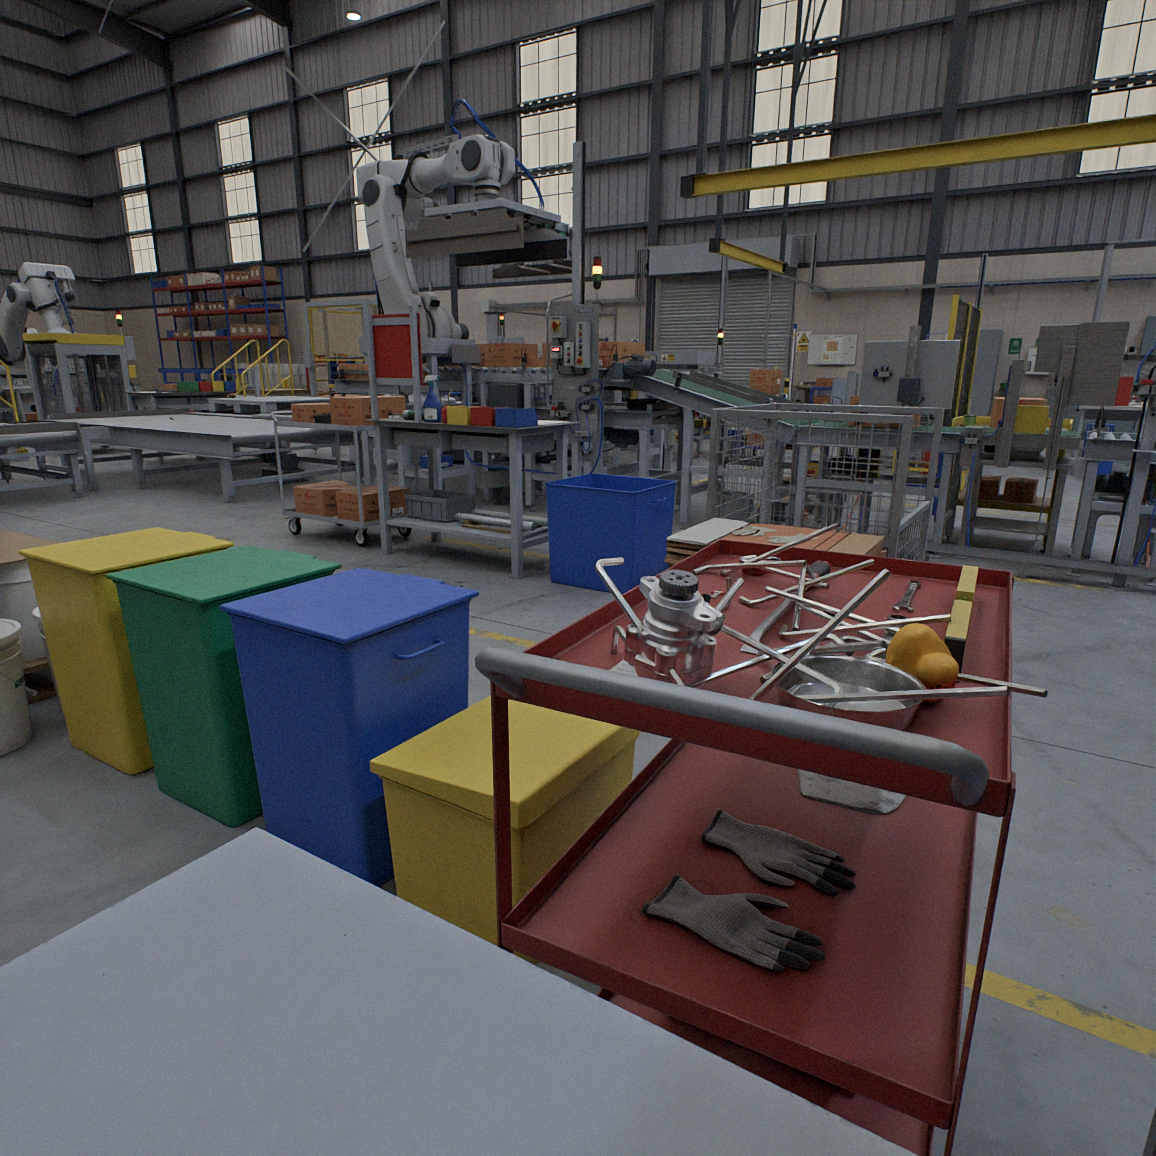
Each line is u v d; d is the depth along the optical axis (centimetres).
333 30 2133.4
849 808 123.2
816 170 564.8
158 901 53.7
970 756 56.1
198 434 680.3
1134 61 1267.3
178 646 191.5
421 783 149.5
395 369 456.6
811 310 1605.8
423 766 152.4
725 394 582.0
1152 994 149.2
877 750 57.6
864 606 117.3
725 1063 41.5
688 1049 42.3
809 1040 80.5
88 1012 44.4
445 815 149.5
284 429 720.7
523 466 693.8
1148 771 232.6
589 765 157.0
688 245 1663.6
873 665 83.7
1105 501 465.9
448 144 805.8
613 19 1711.2
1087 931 165.8
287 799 182.2
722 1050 117.9
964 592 106.9
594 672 68.9
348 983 46.7
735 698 63.3
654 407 591.8
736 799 125.6
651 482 439.1
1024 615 380.9
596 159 1805.9
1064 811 211.1
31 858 187.9
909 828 118.0
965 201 1435.8
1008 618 105.2
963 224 1447.5
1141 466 412.2
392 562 475.8
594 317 564.8
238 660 178.5
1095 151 1322.3
